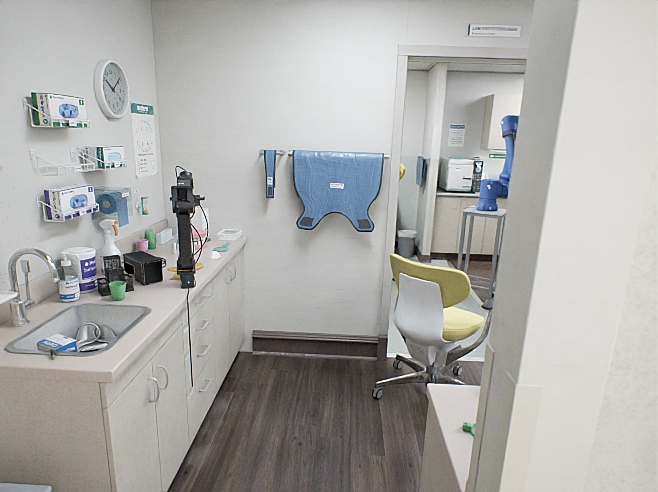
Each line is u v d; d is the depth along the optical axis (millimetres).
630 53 535
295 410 2572
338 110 2778
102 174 2212
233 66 2736
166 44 2719
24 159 1673
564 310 622
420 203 5990
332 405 2631
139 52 2545
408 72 5797
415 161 6086
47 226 1819
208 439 2306
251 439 2317
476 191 5586
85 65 2033
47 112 1674
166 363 1762
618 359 662
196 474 2069
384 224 2953
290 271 3065
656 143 560
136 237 2561
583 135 561
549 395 657
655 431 690
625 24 527
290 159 2868
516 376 658
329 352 3190
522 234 657
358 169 2756
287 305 3131
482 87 5808
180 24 2687
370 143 2822
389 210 2914
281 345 3191
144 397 1574
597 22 528
